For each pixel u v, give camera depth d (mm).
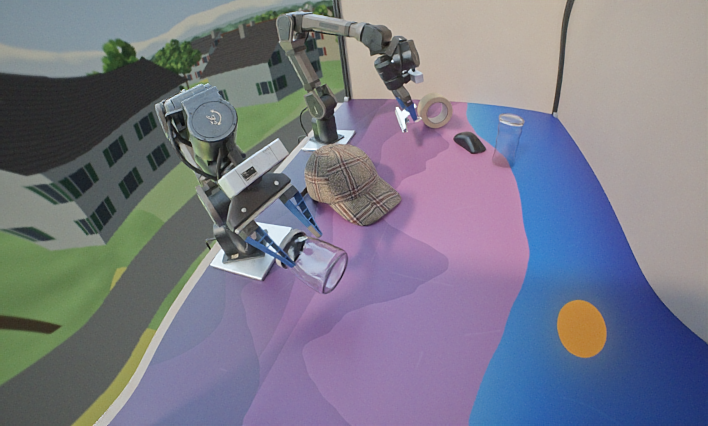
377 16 965
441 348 387
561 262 466
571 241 499
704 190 312
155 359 384
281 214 665
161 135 8223
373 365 380
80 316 5912
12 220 5043
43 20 4767
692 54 352
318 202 684
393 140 891
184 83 8062
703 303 303
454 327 410
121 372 6463
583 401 267
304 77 773
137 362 7051
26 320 5224
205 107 269
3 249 5003
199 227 9856
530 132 874
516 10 764
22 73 4774
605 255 451
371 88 1197
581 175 665
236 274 535
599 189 611
